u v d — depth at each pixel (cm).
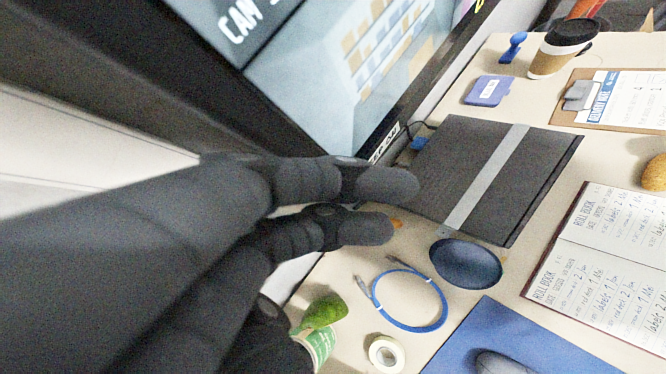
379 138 16.1
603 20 91.4
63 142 7.5
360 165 7.3
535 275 31.8
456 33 16.1
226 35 5.0
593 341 27.8
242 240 6.1
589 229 31.2
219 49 5.1
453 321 33.4
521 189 33.0
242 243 5.9
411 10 10.1
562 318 29.5
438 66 17.3
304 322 31.2
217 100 5.8
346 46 8.2
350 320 38.5
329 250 8.2
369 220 8.0
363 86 10.6
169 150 10.2
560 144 33.4
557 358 28.2
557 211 34.0
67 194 9.8
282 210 20.9
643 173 31.5
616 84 37.2
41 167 7.4
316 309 33.2
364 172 7.4
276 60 6.3
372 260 40.9
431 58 15.1
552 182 31.9
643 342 25.8
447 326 33.5
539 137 34.8
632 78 36.7
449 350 32.1
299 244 7.0
